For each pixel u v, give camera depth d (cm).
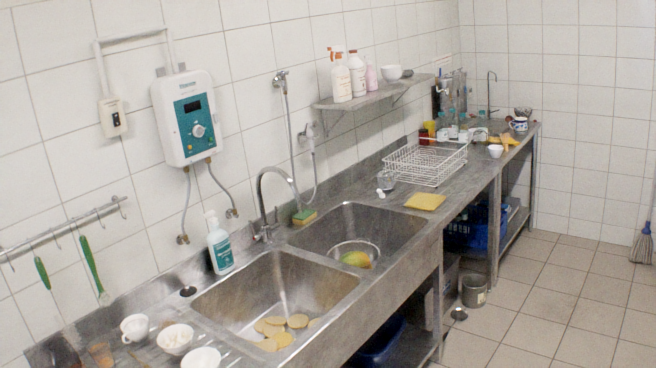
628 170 282.0
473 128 292.8
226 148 177.5
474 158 257.7
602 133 286.0
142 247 154.1
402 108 276.7
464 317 259.7
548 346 226.0
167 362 130.3
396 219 209.5
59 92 124.2
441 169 249.5
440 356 226.7
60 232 130.1
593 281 269.9
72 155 130.3
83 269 137.5
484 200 342.0
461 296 273.7
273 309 190.9
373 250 207.9
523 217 321.7
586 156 298.6
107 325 144.4
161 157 155.5
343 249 212.8
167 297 162.5
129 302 150.5
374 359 204.4
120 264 148.0
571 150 304.4
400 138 276.9
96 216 139.2
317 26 207.6
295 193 171.2
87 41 128.3
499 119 325.9
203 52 162.4
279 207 203.3
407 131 285.3
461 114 265.2
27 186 120.4
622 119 274.0
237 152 182.2
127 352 134.9
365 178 249.4
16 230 119.0
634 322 227.7
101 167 138.5
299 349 130.3
